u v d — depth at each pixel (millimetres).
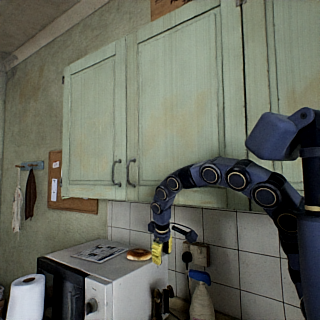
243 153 634
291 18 587
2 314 2169
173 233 1123
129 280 832
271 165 591
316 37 552
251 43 640
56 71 1898
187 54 765
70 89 1181
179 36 789
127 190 891
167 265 1022
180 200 744
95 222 1488
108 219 1408
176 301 1075
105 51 1022
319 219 314
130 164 890
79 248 1130
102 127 1008
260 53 624
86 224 1542
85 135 1078
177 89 780
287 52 587
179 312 1052
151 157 831
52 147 1864
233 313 932
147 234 1219
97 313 761
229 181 449
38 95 2060
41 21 1833
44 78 2013
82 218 1572
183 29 781
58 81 1869
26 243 2025
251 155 621
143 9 1346
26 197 1912
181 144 757
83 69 1118
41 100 2021
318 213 324
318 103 541
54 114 1877
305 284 326
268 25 622
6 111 2476
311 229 319
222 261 971
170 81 800
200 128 719
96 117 1037
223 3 698
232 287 941
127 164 846
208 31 724
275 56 605
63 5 1665
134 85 902
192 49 755
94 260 951
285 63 588
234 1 677
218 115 690
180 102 770
